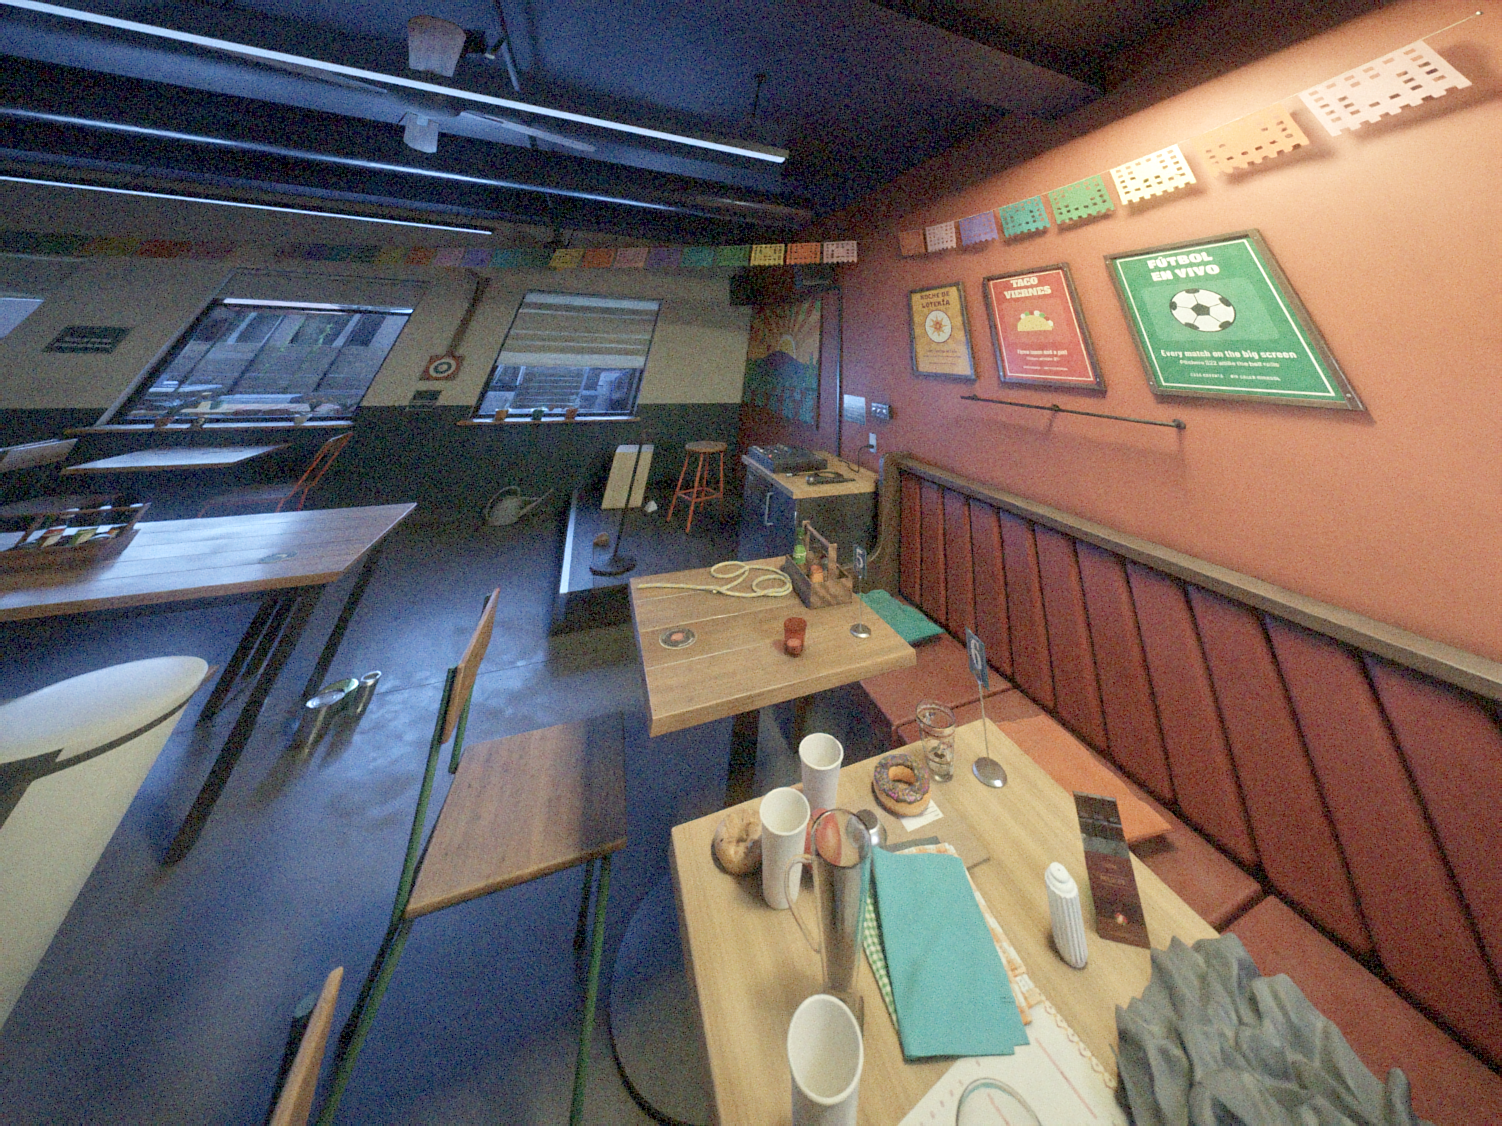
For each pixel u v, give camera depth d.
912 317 2.550
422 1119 0.797
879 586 1.910
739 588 1.469
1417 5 1.123
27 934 0.828
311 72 1.583
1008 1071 0.487
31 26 1.932
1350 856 0.809
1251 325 1.220
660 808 1.351
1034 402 1.740
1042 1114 0.460
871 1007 0.533
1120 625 1.220
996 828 0.742
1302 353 1.118
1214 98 1.480
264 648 1.851
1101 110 1.854
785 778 1.461
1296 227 1.205
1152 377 1.387
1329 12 1.276
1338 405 1.033
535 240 4.751
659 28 1.812
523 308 4.439
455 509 3.507
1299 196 1.218
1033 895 0.650
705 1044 0.502
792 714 1.613
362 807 1.324
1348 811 0.826
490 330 4.189
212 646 1.985
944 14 1.587
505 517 3.453
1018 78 1.769
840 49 1.638
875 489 2.230
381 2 1.725
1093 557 1.337
